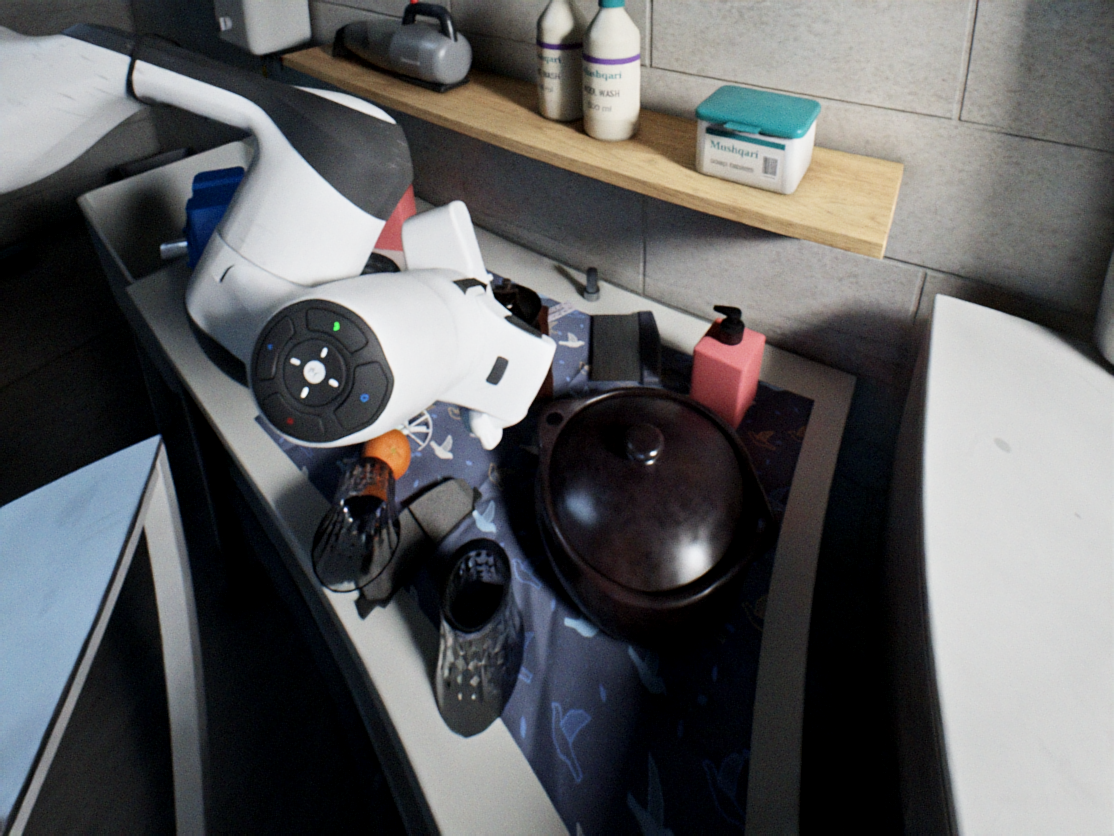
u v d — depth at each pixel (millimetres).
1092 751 311
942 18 640
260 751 980
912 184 690
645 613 457
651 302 975
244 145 1686
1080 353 536
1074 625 351
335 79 1083
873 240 538
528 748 433
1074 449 446
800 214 597
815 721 937
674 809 411
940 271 681
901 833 456
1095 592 366
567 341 883
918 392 556
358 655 486
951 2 631
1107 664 339
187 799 813
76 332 1875
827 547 853
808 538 559
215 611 1140
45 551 601
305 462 649
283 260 295
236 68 343
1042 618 352
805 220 585
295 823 920
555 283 1035
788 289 821
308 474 634
